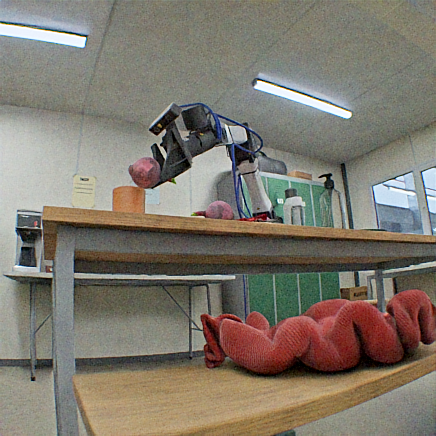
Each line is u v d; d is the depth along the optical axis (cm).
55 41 209.1
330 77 280.3
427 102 313.2
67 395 54.7
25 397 164.6
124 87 284.4
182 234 73.7
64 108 306.7
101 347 282.3
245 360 45.6
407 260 172.9
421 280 358.0
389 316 56.4
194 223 71.7
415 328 39.7
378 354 40.4
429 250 119.5
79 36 212.8
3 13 181.4
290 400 32.6
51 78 258.8
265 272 152.0
